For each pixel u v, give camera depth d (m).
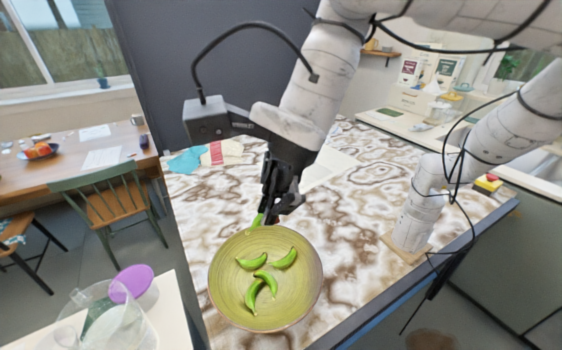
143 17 0.986
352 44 0.256
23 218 1.547
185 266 1.729
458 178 0.472
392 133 1.591
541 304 1.115
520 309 1.198
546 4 0.196
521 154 0.396
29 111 2.180
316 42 0.244
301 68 0.261
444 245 0.770
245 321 0.546
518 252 1.132
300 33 1.366
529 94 0.340
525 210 1.062
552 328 1.106
